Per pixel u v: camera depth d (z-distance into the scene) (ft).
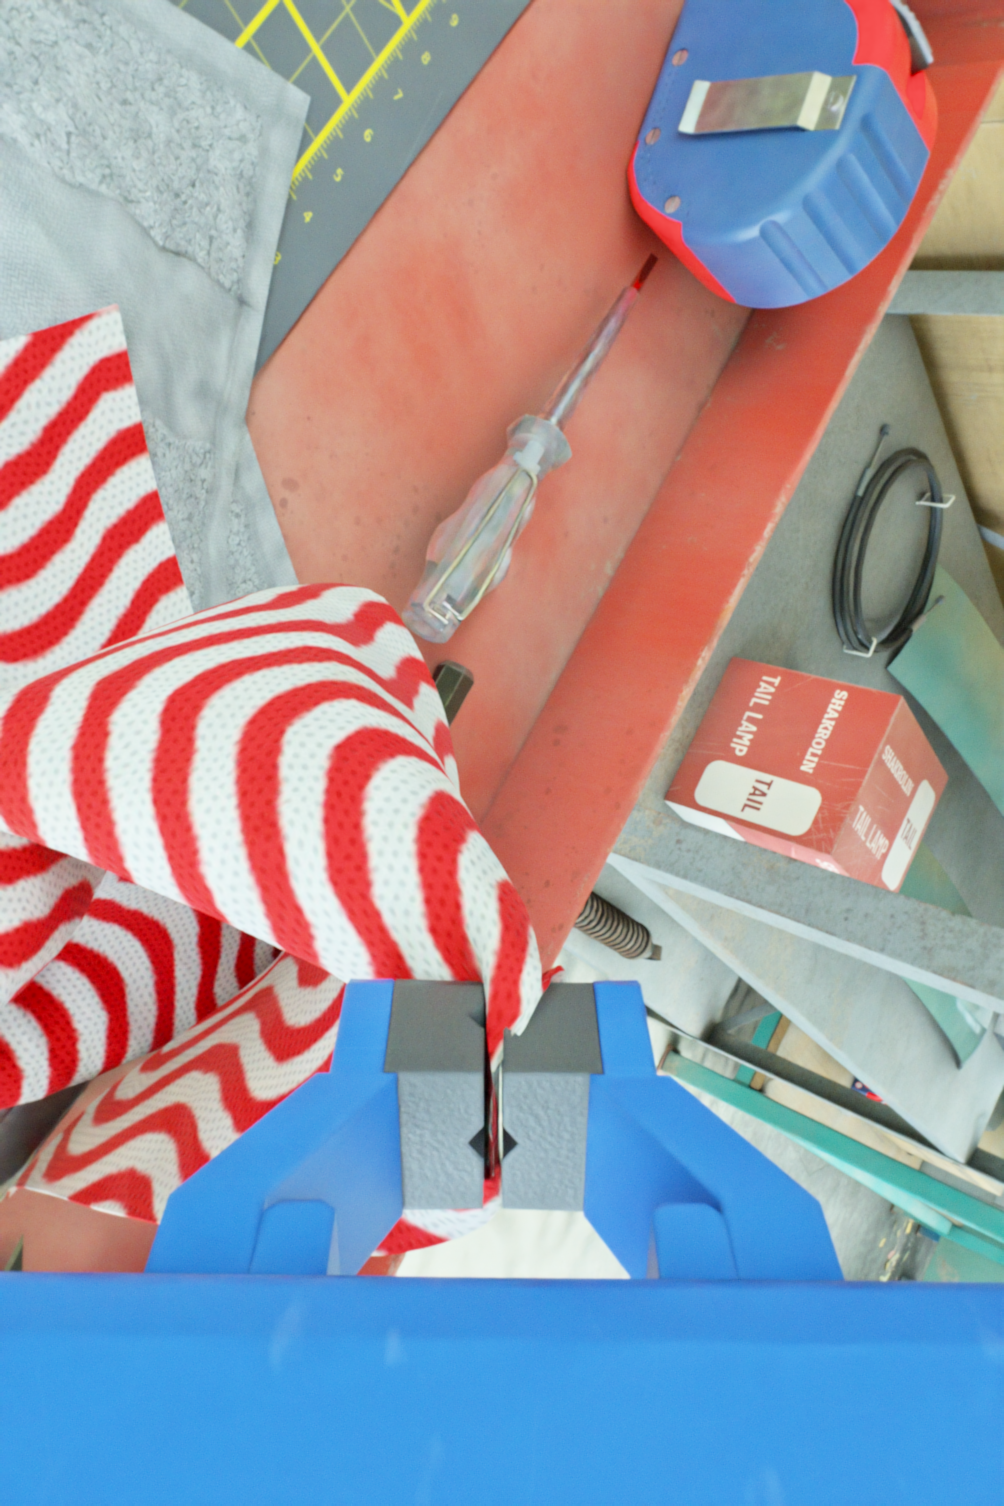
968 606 3.457
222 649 0.552
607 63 1.077
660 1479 0.226
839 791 2.420
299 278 0.886
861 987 3.836
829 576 2.922
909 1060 4.405
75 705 0.528
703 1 1.103
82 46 0.697
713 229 1.050
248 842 0.465
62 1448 0.232
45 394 0.664
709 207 1.054
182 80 0.760
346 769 0.465
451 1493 0.224
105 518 0.727
